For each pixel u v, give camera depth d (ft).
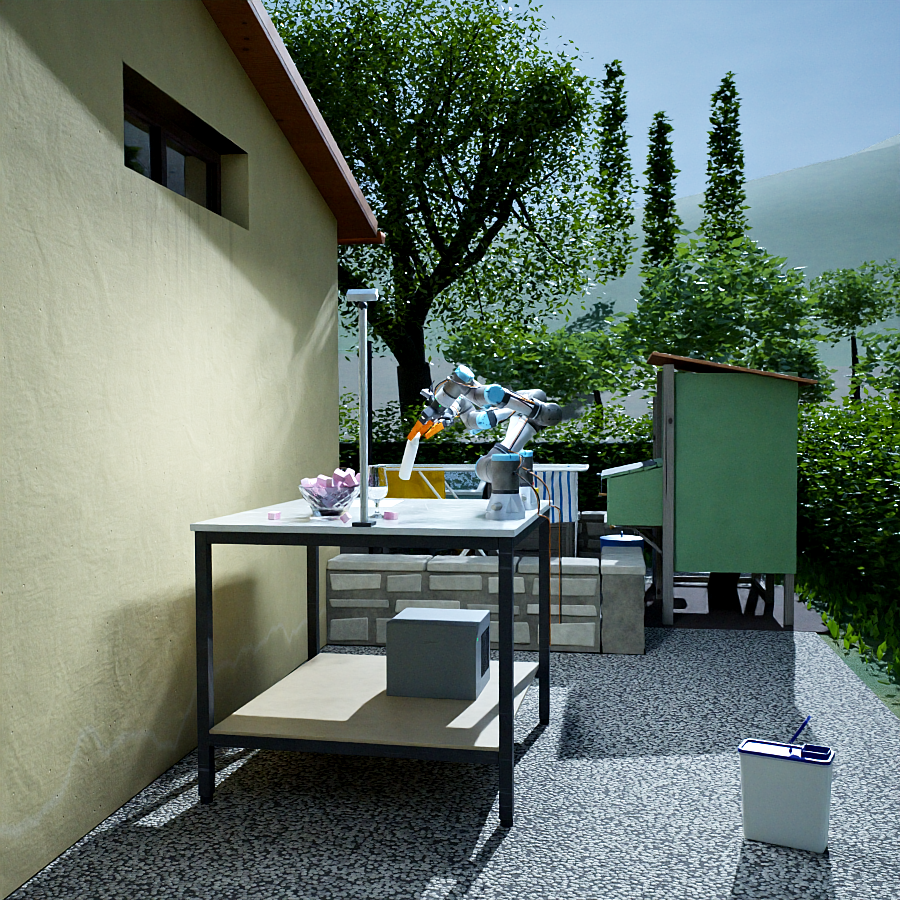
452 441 31.158
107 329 9.980
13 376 8.411
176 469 11.571
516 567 17.225
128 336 10.415
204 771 10.342
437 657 11.409
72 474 9.335
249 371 13.904
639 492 19.585
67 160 9.242
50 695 8.973
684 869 8.799
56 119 9.058
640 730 12.733
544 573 12.914
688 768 11.341
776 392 18.925
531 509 11.665
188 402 11.897
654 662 16.286
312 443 16.845
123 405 10.310
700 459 19.188
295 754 11.878
